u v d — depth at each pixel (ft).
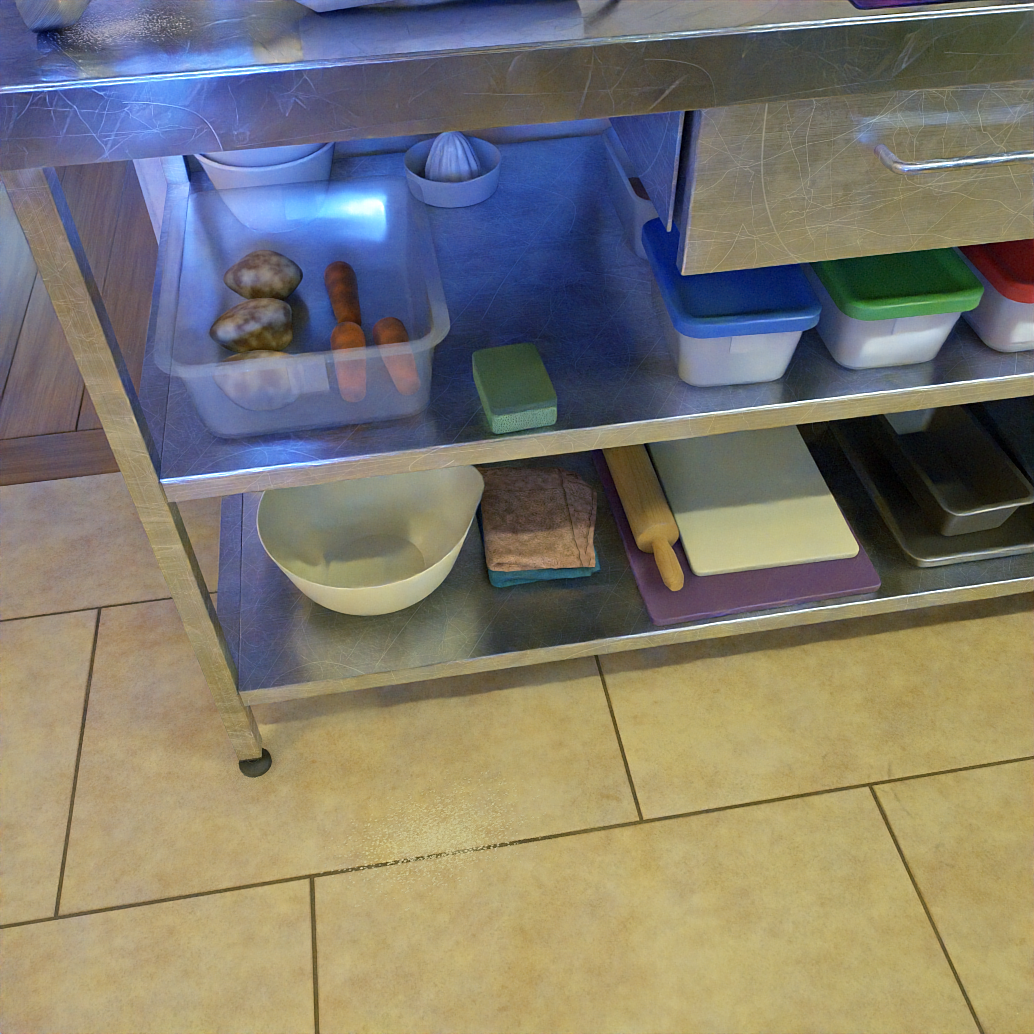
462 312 3.604
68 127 2.138
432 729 4.417
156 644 4.751
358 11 2.309
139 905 3.904
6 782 4.264
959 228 2.759
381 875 3.969
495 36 2.201
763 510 4.384
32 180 2.320
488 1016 3.606
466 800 4.182
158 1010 3.631
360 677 3.917
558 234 3.955
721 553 4.216
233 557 4.330
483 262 3.824
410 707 4.496
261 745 4.224
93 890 3.939
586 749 4.340
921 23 2.285
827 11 2.276
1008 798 4.160
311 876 3.975
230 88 2.135
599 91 2.274
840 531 4.294
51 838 4.089
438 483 4.248
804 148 2.505
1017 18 2.314
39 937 3.816
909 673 4.589
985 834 4.053
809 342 3.459
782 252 2.719
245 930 3.825
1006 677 4.567
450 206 4.091
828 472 4.645
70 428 5.816
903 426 4.792
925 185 2.642
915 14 2.268
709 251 2.677
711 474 4.541
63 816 4.154
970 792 4.180
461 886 3.934
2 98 2.074
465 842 4.056
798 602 4.106
